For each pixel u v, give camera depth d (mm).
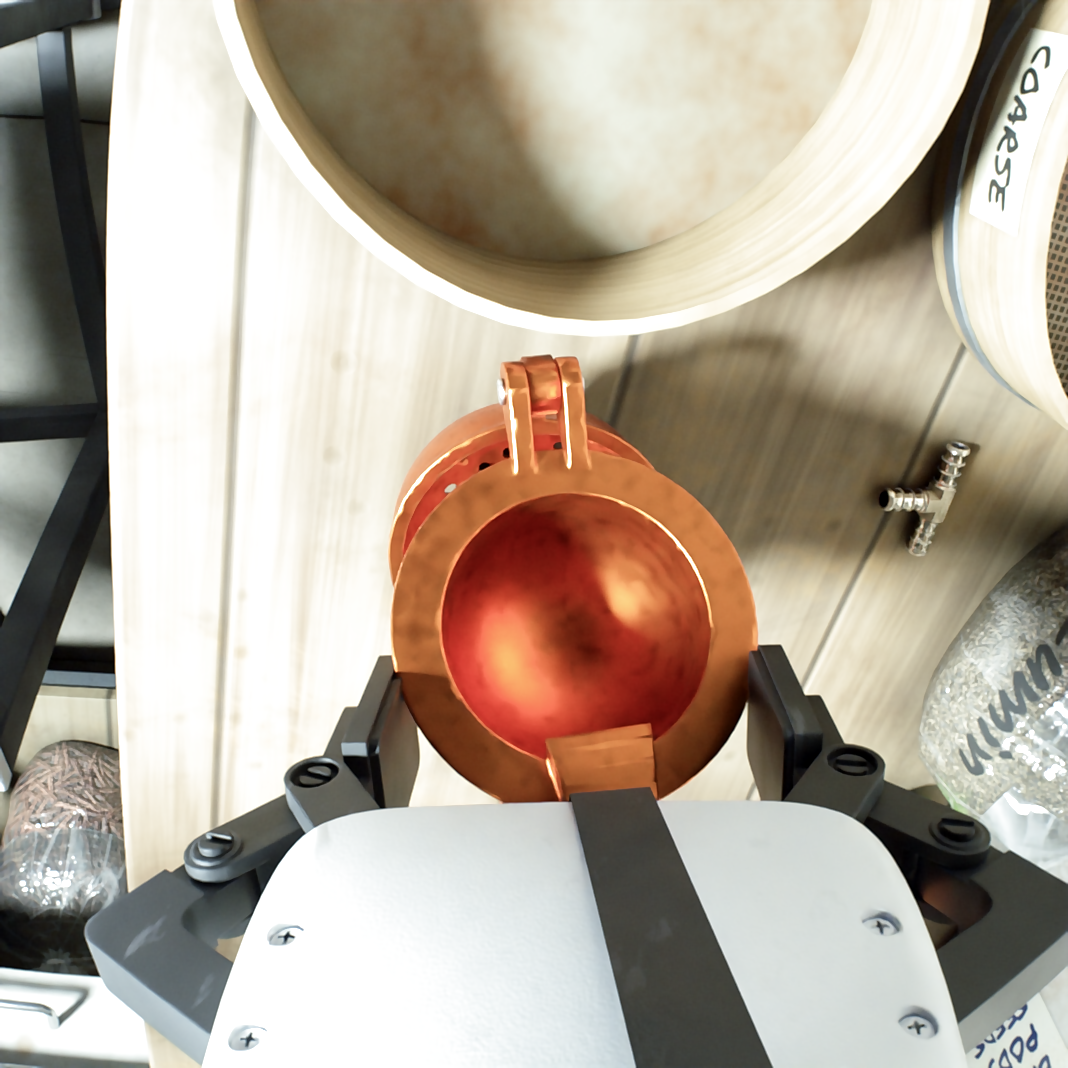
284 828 169
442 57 236
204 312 264
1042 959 131
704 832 141
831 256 291
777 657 203
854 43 251
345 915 128
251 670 339
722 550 224
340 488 304
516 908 125
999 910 141
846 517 351
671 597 242
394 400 290
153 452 285
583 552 253
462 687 235
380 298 272
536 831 143
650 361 299
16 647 659
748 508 340
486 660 249
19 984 824
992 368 307
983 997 124
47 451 1209
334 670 346
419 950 119
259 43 205
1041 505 367
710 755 209
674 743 209
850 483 343
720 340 300
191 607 319
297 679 345
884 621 387
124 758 352
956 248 280
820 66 253
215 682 339
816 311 301
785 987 110
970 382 327
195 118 236
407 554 215
